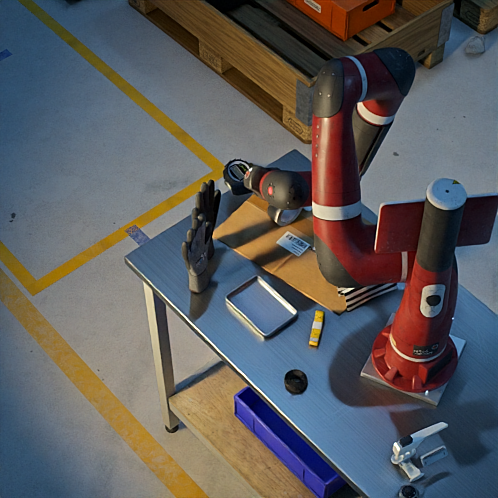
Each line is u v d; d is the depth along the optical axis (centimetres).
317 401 266.4
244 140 445.3
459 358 273.5
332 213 242.1
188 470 354.2
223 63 463.2
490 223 237.2
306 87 419.2
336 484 319.6
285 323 279.0
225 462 334.6
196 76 469.1
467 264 405.3
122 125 451.3
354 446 258.6
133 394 372.2
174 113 455.3
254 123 451.2
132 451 358.6
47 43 484.1
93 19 493.9
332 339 277.5
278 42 460.7
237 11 473.7
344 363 273.1
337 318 281.5
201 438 340.6
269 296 285.5
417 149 441.6
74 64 475.0
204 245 278.4
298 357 274.3
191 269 277.6
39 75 471.1
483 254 408.2
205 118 453.3
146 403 370.0
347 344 276.6
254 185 275.2
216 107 457.2
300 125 438.3
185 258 272.8
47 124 452.3
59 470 354.1
